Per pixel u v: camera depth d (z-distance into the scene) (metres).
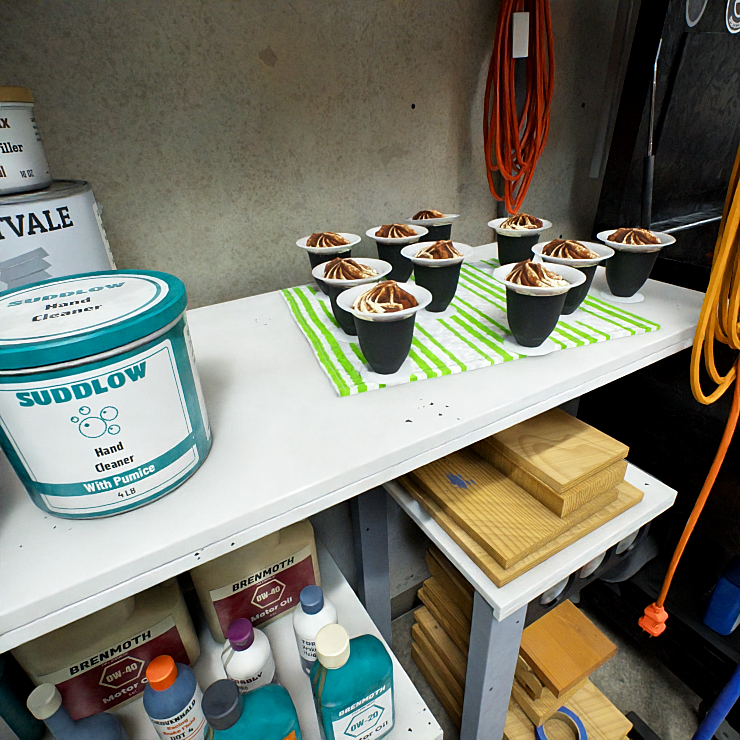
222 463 0.374
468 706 0.781
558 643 0.823
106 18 0.528
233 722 0.504
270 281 0.749
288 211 0.719
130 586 0.303
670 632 1.070
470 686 0.752
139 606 0.681
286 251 0.743
